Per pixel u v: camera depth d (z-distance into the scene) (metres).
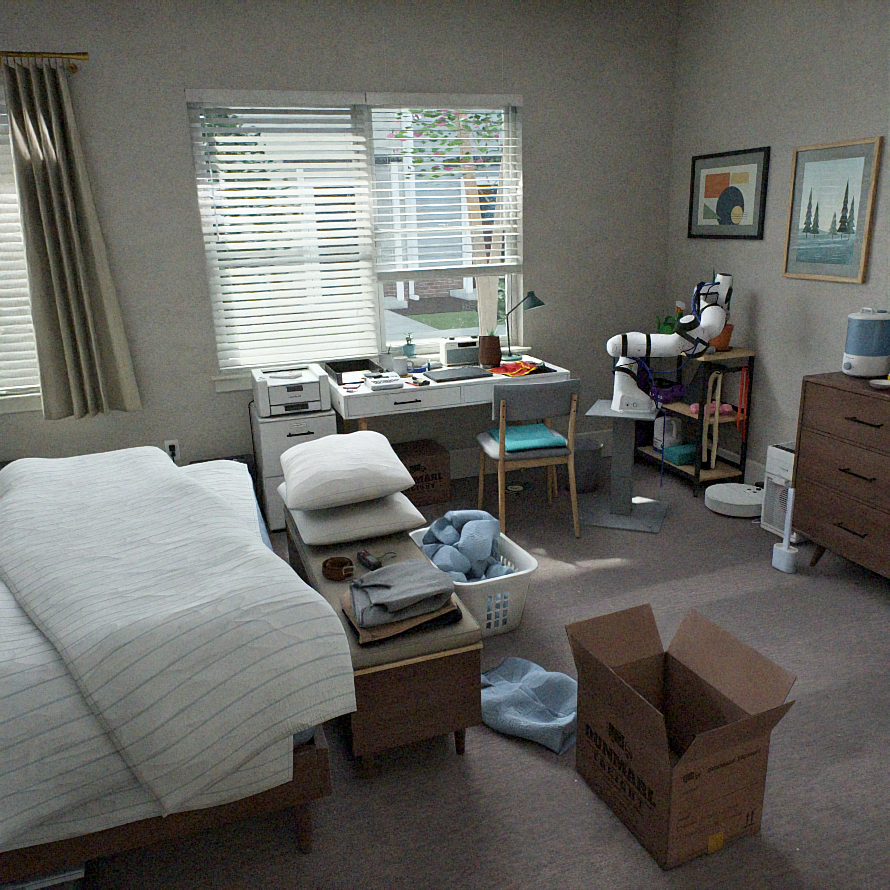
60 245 3.558
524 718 2.409
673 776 1.788
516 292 4.639
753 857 1.906
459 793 2.152
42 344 3.651
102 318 3.765
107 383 3.888
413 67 4.020
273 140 3.900
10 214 3.627
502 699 2.447
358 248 4.200
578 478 4.375
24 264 3.693
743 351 4.172
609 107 4.435
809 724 2.386
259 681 1.644
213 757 1.605
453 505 4.297
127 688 1.585
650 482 4.550
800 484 3.353
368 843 1.991
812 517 3.310
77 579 1.923
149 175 3.748
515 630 2.984
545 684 2.508
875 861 1.882
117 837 1.736
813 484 3.281
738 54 4.015
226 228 3.952
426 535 3.198
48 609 1.816
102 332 3.800
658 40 4.425
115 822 1.687
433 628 2.141
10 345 3.769
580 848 1.952
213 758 1.606
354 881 1.878
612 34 4.325
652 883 1.843
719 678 2.063
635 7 4.328
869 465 2.993
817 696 2.520
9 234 3.645
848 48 3.381
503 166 4.316
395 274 4.279
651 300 4.870
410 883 1.867
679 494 4.343
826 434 3.179
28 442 3.889
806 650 2.782
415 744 2.359
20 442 3.877
